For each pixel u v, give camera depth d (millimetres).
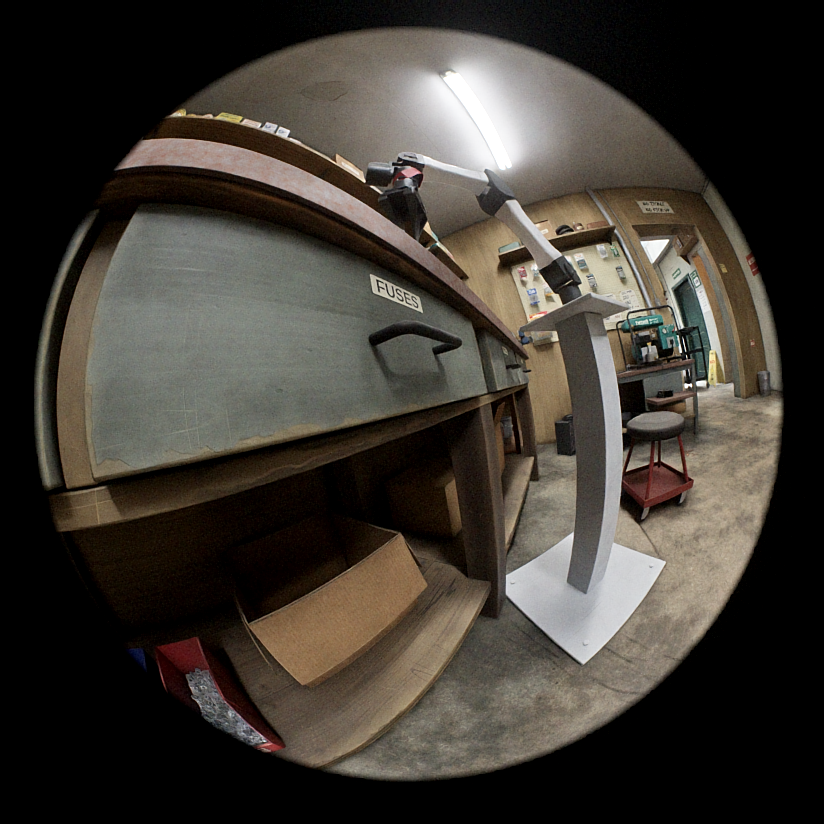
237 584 341
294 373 124
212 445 80
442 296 326
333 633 237
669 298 2367
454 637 310
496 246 2169
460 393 322
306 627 219
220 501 480
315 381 136
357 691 175
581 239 1514
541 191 1542
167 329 63
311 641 206
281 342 118
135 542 202
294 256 128
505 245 1927
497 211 428
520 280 2078
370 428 195
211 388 83
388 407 189
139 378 51
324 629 234
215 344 85
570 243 1623
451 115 726
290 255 125
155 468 54
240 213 92
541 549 716
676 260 1545
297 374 126
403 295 238
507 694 173
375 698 160
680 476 495
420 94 514
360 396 166
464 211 2019
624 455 1188
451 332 335
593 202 1321
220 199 71
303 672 156
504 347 731
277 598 415
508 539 637
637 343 1187
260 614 355
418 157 335
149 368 55
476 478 476
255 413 101
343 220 144
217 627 252
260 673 161
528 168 1235
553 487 1208
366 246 181
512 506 849
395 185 342
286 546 494
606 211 1264
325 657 198
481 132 874
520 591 528
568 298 434
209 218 71
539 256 435
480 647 361
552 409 2090
